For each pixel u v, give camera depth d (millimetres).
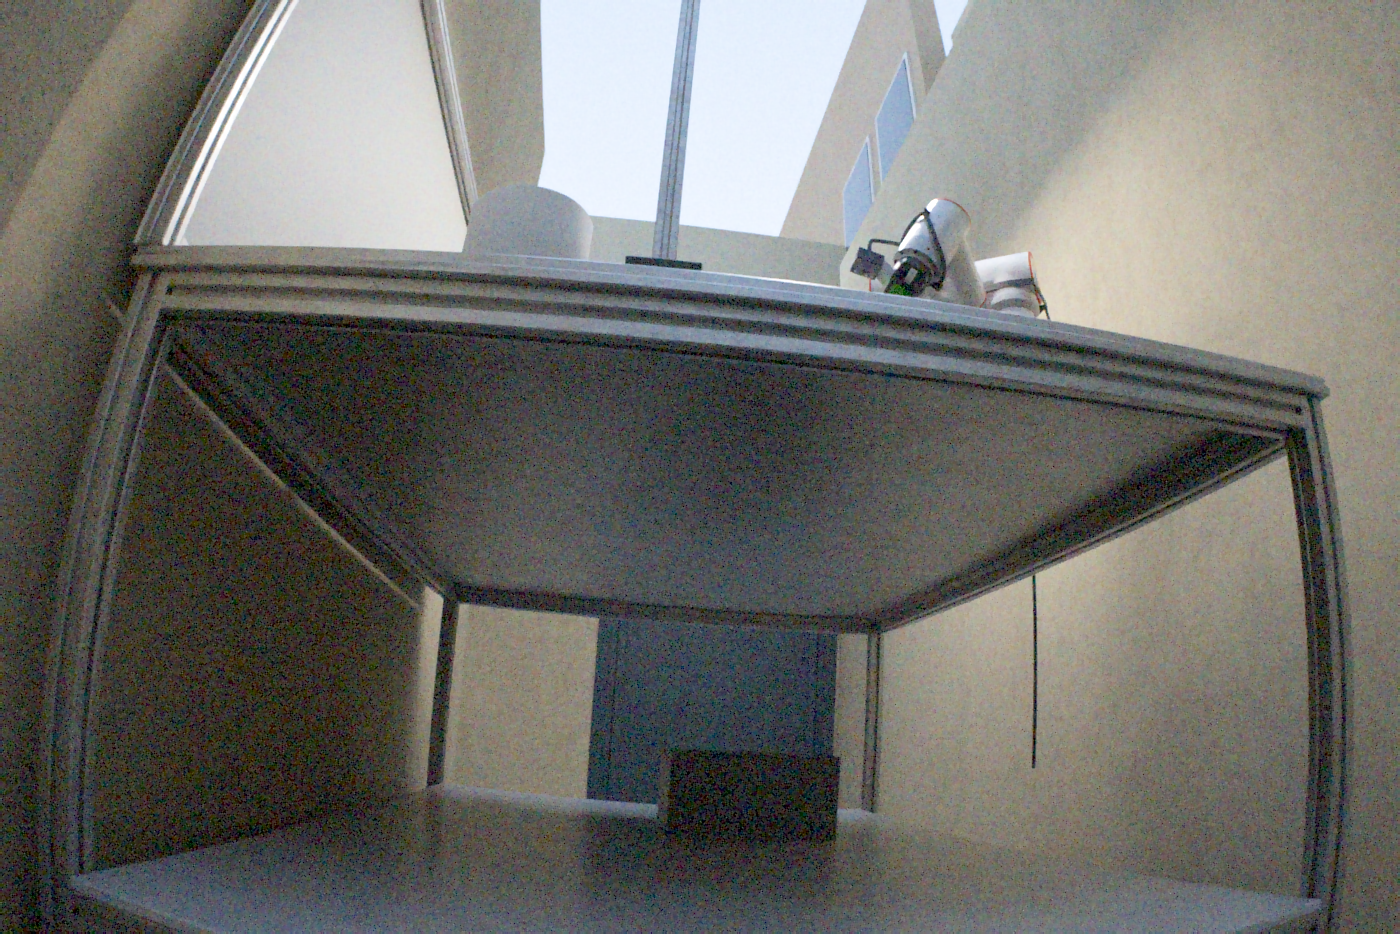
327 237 1038
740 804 1353
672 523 1249
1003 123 2287
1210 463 826
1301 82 993
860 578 1581
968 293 1284
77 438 555
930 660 2557
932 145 2934
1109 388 631
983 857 1074
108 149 530
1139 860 1278
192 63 632
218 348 692
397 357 735
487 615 3467
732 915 733
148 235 576
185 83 630
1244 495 1187
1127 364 642
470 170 1731
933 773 2377
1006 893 794
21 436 470
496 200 845
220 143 643
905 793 2573
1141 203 1551
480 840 1067
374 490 1190
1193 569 1312
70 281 515
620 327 599
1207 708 1197
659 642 3531
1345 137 906
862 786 1970
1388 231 835
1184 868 1136
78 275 526
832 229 10259
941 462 923
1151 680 1387
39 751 433
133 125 559
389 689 1730
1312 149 992
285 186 869
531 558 1582
